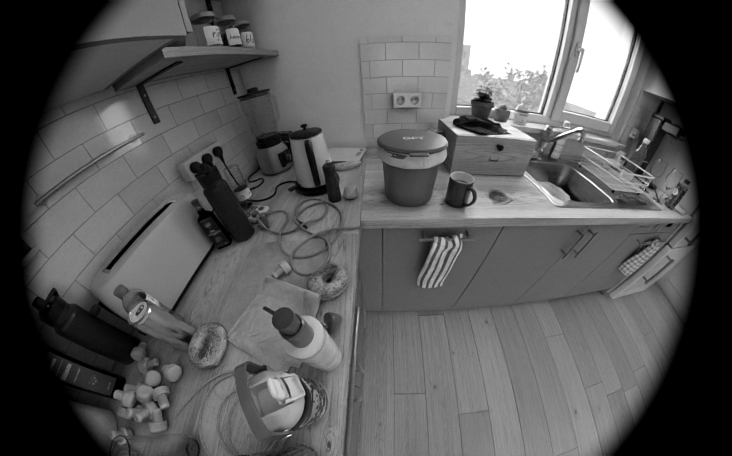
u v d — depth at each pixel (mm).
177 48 272
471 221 562
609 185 650
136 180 381
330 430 232
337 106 887
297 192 743
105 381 201
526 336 1000
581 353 818
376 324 1211
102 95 245
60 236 196
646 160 618
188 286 439
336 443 218
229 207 481
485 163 699
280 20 608
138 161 380
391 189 602
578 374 739
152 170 427
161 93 410
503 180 701
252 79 788
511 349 966
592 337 861
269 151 814
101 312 270
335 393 274
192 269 457
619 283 912
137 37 137
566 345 886
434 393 876
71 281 212
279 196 736
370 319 1240
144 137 387
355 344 427
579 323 957
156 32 159
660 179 585
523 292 966
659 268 667
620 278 875
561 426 579
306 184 689
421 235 675
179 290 408
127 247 325
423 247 720
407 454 671
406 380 947
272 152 819
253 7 557
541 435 585
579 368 761
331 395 272
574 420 572
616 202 542
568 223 530
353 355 409
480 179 714
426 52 679
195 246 473
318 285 395
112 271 262
